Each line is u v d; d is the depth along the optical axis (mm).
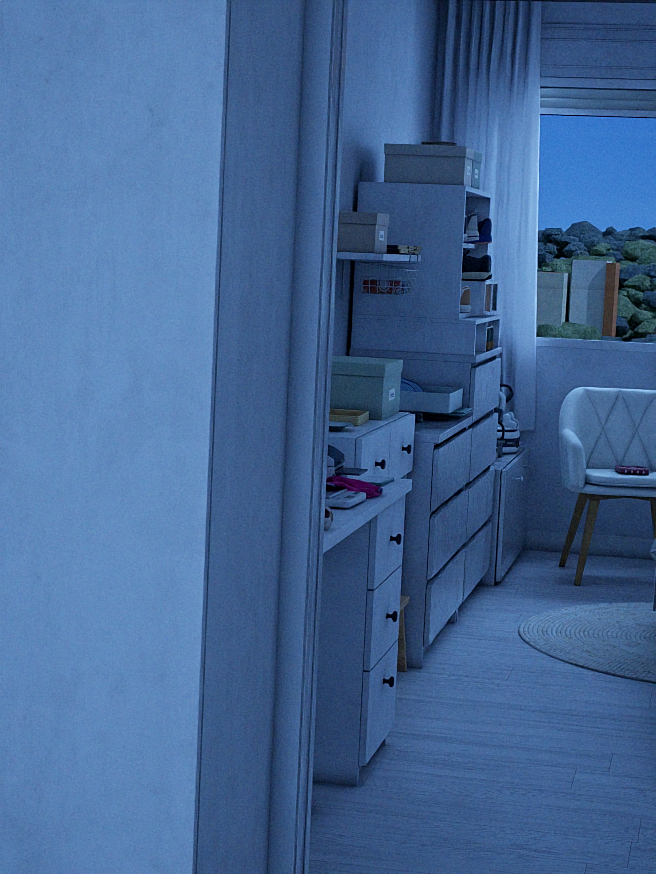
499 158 8301
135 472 2628
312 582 3113
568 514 8502
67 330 2630
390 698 4958
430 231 6684
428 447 5921
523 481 8258
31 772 2707
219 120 2554
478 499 7030
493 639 6507
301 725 3117
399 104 7548
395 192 6698
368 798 4551
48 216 2620
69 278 2622
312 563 3103
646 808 4575
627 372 8384
